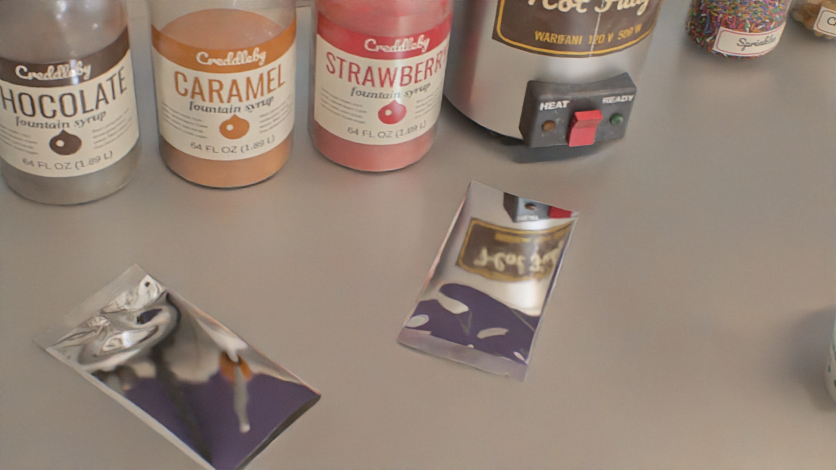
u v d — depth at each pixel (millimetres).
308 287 770
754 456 705
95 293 746
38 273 757
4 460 655
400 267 791
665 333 770
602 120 855
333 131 837
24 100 735
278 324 745
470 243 803
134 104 796
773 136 933
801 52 1023
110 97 759
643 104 947
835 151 926
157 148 854
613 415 717
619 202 859
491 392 721
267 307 754
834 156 922
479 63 851
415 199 841
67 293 747
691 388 738
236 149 803
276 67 774
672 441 707
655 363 750
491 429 701
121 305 738
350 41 775
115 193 817
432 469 677
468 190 842
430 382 722
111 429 676
